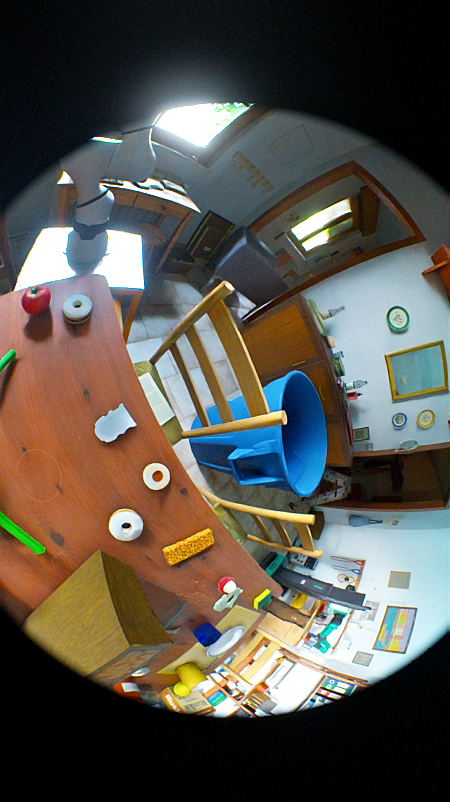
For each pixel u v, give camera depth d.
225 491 1.235
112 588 0.084
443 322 0.482
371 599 0.664
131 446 0.238
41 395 0.137
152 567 0.197
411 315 0.679
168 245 0.766
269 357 1.334
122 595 0.084
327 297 1.106
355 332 1.096
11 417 0.094
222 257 1.085
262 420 0.365
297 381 0.834
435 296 0.441
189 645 0.136
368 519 1.604
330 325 1.219
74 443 0.170
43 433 0.134
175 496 0.274
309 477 0.796
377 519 1.536
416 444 0.989
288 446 1.067
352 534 1.767
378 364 1.068
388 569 0.884
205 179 0.448
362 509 1.679
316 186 0.460
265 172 0.418
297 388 0.902
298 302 0.962
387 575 0.819
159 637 0.051
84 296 0.169
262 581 0.381
